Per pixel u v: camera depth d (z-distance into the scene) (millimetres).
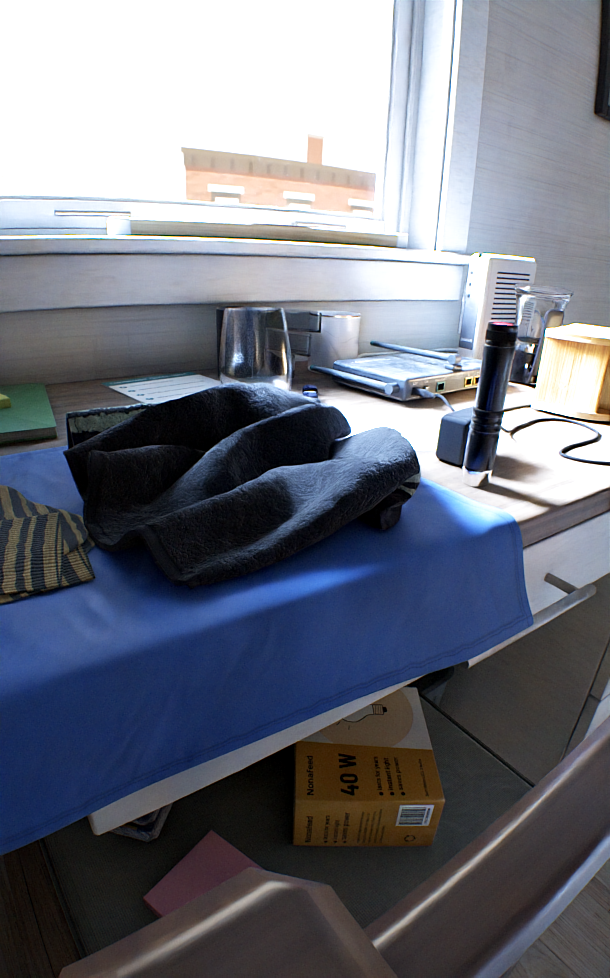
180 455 394
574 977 662
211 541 303
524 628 371
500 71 952
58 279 677
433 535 343
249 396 438
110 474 346
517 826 68
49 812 225
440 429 470
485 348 390
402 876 402
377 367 712
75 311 718
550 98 1049
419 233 1044
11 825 214
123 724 234
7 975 639
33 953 678
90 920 357
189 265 766
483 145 998
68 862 398
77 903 371
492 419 403
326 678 299
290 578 294
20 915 729
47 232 722
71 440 438
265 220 906
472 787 480
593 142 1175
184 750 261
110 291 720
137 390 681
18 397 599
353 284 936
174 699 245
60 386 701
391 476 330
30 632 246
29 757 210
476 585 350
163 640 243
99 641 239
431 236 1021
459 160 959
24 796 214
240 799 464
